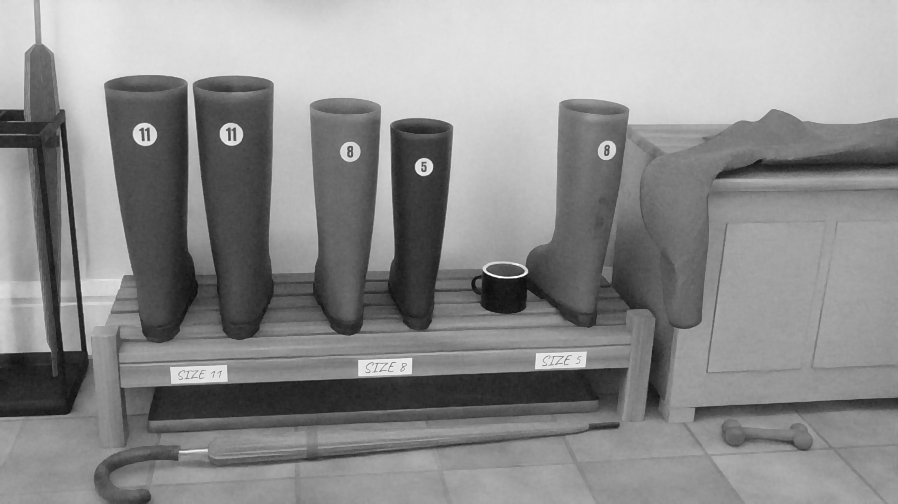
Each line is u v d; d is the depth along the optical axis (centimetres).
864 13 202.9
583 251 174.6
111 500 151.4
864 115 210.5
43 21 179.2
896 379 186.6
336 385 190.6
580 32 195.1
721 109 205.0
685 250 162.8
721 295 174.4
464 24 191.1
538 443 174.0
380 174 198.4
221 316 173.1
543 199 205.6
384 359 169.9
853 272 176.9
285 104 190.9
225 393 186.1
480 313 183.6
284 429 175.3
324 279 173.9
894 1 203.0
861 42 204.9
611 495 159.8
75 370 192.4
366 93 192.6
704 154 176.3
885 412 188.9
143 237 161.1
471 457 168.9
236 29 184.9
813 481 165.7
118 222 193.5
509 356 173.5
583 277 176.4
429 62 192.5
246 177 159.7
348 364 169.2
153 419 176.2
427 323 175.8
